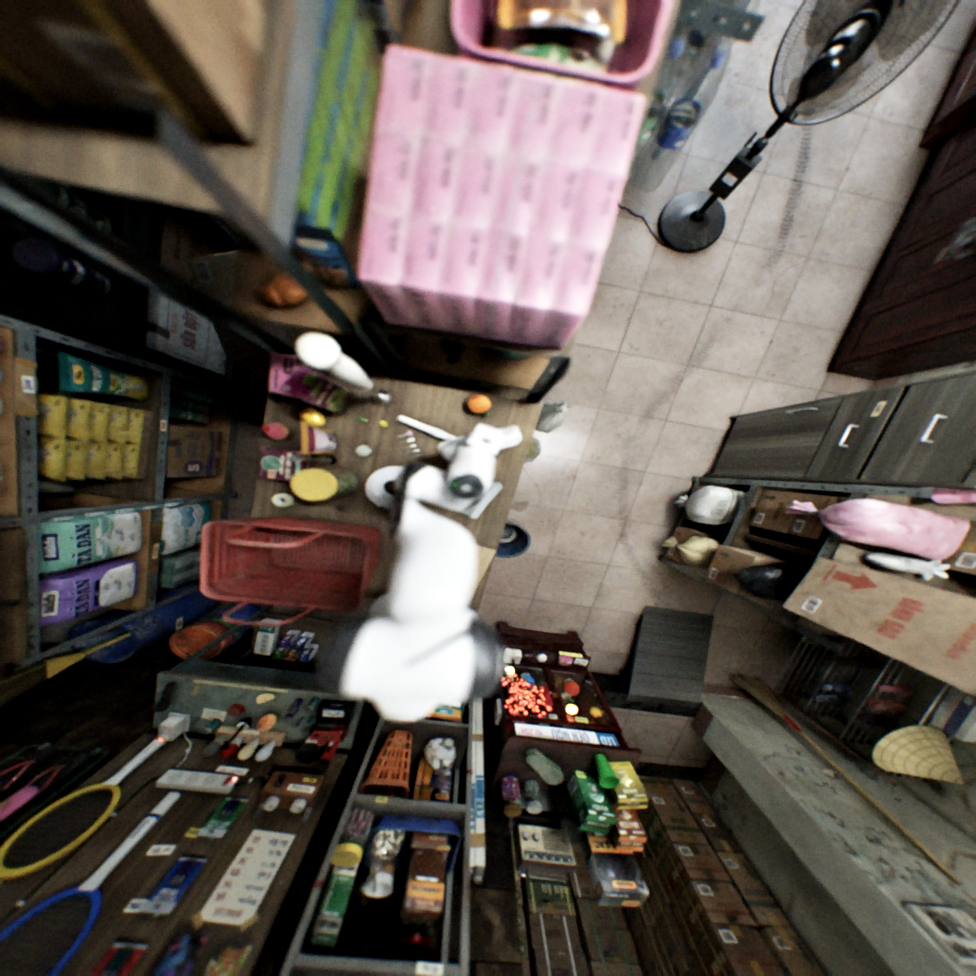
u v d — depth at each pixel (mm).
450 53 526
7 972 701
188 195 356
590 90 423
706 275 1718
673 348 1795
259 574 921
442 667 314
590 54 474
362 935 865
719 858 1813
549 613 2145
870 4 958
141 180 352
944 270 1410
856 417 1231
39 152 344
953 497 974
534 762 1246
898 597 894
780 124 1161
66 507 1395
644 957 1814
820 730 2005
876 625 910
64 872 880
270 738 1318
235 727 1334
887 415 1136
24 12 256
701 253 1694
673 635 2135
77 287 1095
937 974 1013
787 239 1690
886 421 1139
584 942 1877
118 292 1123
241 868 946
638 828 1157
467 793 1049
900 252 1595
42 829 960
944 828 1461
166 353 1359
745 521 1530
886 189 1651
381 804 979
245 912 861
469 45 417
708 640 2150
